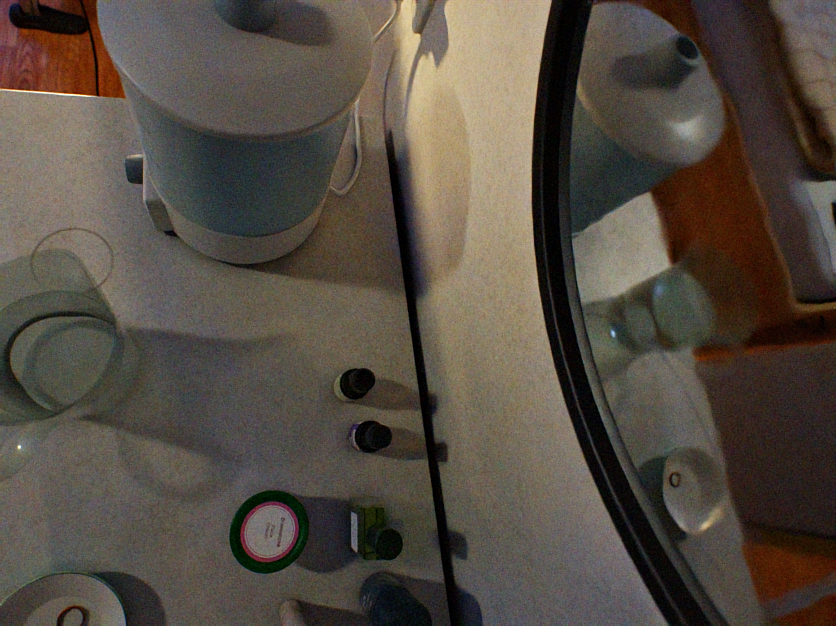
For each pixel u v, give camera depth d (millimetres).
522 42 364
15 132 497
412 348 575
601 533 306
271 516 433
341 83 330
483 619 468
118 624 400
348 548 492
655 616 266
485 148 425
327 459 510
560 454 343
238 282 530
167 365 485
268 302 535
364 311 568
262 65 307
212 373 496
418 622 402
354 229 592
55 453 435
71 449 439
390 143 674
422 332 590
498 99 400
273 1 301
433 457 575
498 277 414
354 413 532
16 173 487
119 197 513
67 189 499
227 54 301
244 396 500
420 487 533
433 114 529
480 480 462
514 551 408
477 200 443
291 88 312
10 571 401
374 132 639
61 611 399
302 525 438
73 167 506
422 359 595
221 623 440
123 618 399
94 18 1511
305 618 463
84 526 427
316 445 510
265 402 505
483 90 423
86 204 501
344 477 510
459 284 487
